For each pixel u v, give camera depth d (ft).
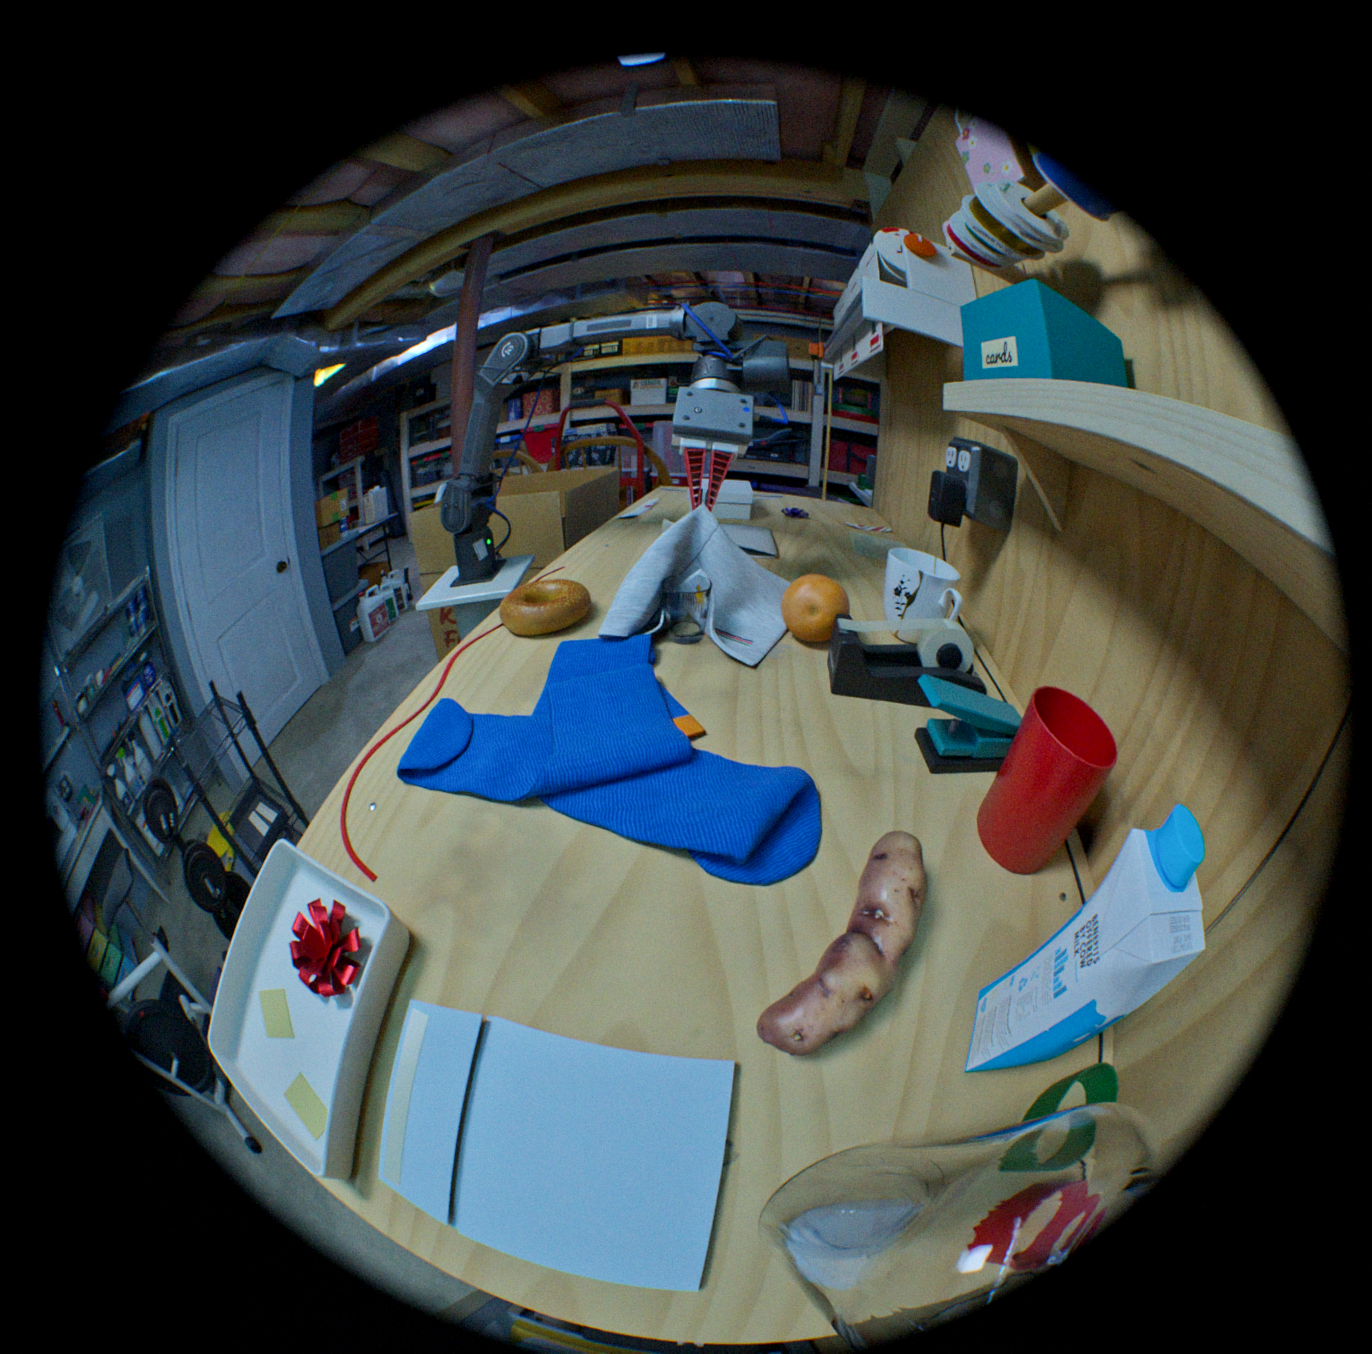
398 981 0.537
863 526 2.952
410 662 7.048
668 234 2.958
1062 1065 0.325
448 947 0.623
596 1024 0.554
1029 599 1.201
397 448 13.775
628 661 1.297
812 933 0.697
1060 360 0.364
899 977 0.607
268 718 4.921
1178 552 0.370
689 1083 0.464
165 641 2.155
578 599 1.495
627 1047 0.526
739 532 2.291
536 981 0.604
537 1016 0.551
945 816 0.895
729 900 0.757
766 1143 0.379
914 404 2.205
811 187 1.261
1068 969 0.299
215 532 2.547
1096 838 0.718
